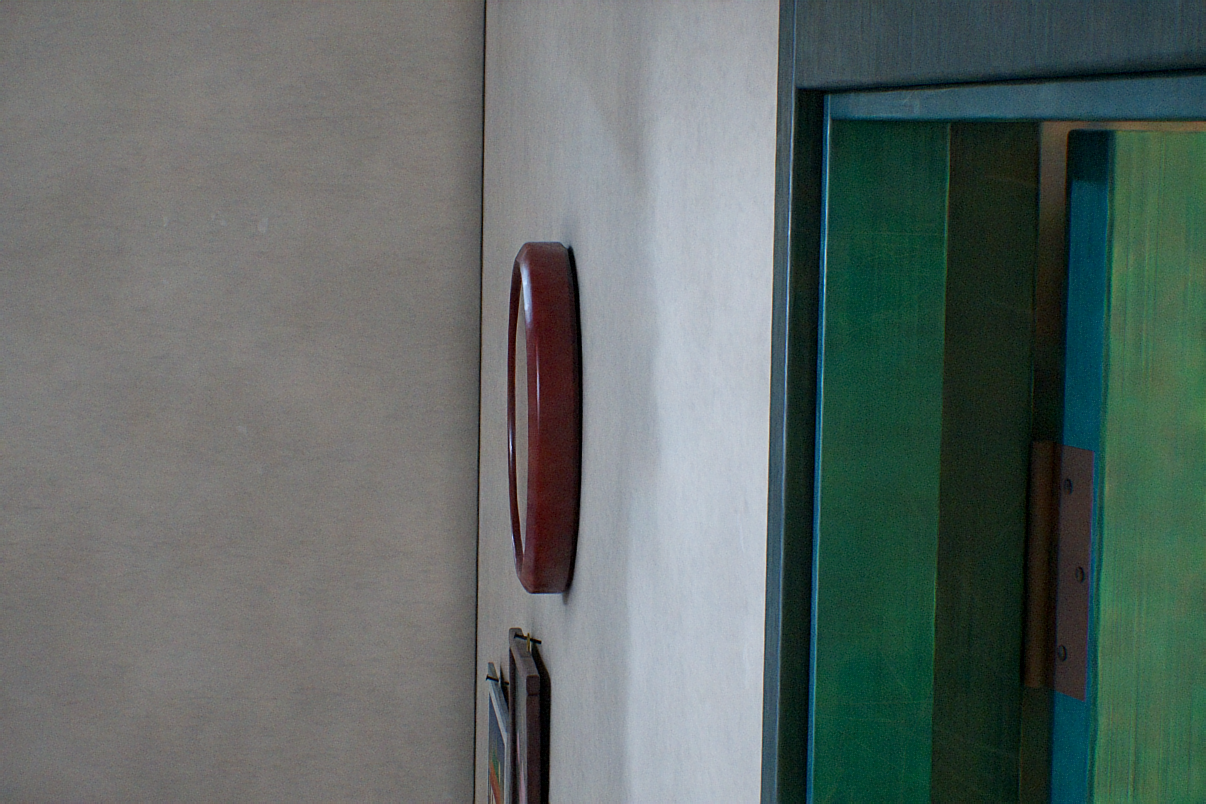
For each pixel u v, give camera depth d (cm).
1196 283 109.4
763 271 125.2
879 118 99.9
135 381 346.0
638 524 173.8
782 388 112.0
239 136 344.3
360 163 345.8
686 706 150.3
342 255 346.7
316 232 346.1
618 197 187.3
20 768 349.4
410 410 349.2
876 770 112.0
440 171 346.7
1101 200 108.4
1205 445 110.2
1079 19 68.5
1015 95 79.7
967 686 113.2
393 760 353.2
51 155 342.6
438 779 353.9
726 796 135.2
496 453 316.7
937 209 110.1
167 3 342.0
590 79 207.9
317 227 346.1
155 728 350.3
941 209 110.1
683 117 153.7
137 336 345.5
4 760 349.2
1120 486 109.2
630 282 179.6
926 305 110.4
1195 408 109.9
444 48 345.3
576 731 214.7
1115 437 108.9
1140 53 63.3
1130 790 110.6
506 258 302.2
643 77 173.2
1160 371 109.2
